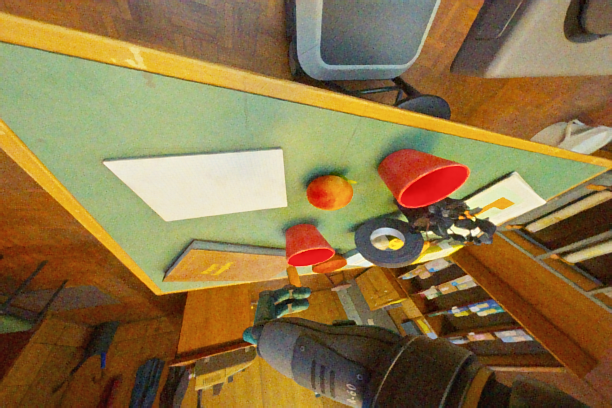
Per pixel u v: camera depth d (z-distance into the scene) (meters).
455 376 0.068
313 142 0.276
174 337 3.040
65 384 2.380
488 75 0.249
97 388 2.455
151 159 0.235
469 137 0.339
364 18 0.520
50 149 0.208
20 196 0.946
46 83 0.166
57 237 1.225
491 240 0.374
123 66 0.169
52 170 0.227
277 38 0.677
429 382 0.067
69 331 2.438
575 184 0.638
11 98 0.169
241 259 0.473
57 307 2.052
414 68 0.862
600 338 1.587
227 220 0.381
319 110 0.239
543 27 0.210
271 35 0.668
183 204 0.308
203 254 0.411
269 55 0.711
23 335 1.893
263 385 2.823
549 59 0.243
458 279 2.269
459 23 0.761
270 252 0.508
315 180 0.311
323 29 0.520
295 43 0.581
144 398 2.426
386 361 0.081
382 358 0.088
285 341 0.111
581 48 0.240
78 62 0.160
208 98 0.202
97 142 0.213
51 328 2.191
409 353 0.080
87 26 0.563
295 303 0.180
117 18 0.563
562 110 1.296
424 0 0.517
